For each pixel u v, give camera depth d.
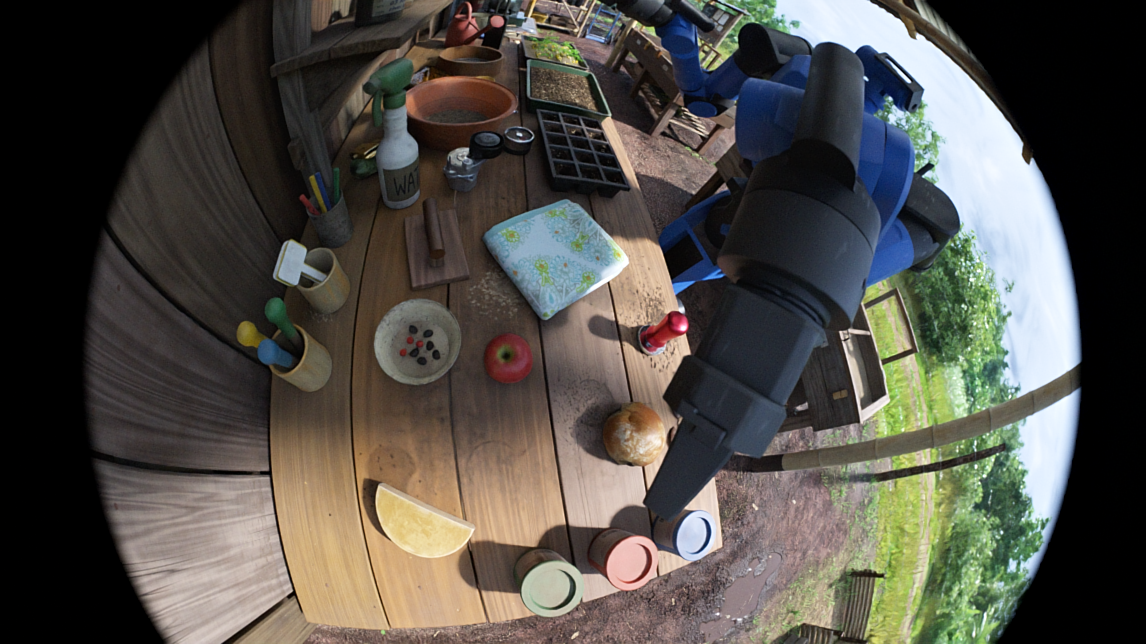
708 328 0.137
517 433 0.435
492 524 0.384
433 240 0.397
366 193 0.447
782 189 0.114
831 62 0.063
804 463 1.273
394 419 0.378
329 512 0.303
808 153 0.092
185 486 0.102
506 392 0.447
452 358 0.400
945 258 4.610
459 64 0.585
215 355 0.190
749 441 0.112
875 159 0.085
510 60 0.762
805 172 0.103
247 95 0.102
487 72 0.653
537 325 0.495
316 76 0.178
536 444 0.440
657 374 0.548
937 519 4.085
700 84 0.495
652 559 0.372
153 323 0.073
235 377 0.234
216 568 0.104
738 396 0.110
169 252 0.081
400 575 0.314
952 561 3.814
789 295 0.125
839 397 1.106
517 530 0.393
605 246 0.537
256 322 0.288
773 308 0.117
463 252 0.468
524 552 0.386
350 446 0.344
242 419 0.243
